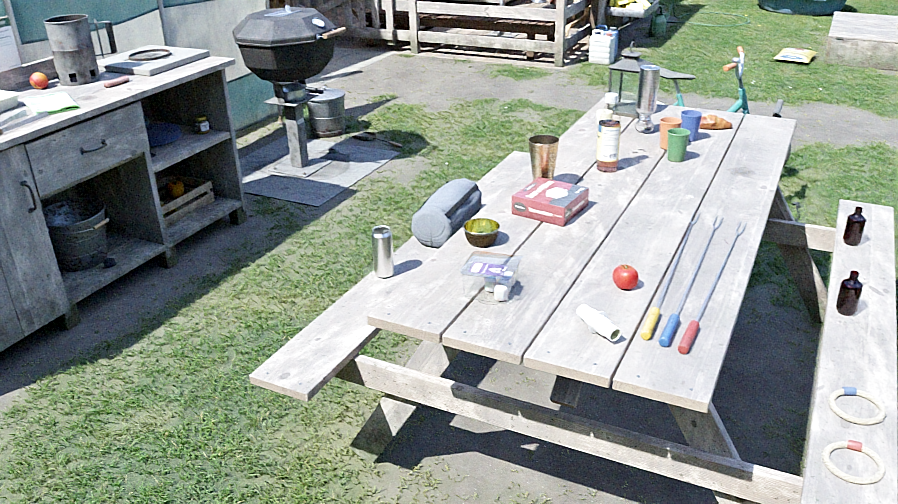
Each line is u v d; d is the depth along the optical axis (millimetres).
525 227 2205
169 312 3265
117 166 3488
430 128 5301
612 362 1622
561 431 1989
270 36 4109
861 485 1683
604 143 2502
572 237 2142
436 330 1749
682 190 2407
